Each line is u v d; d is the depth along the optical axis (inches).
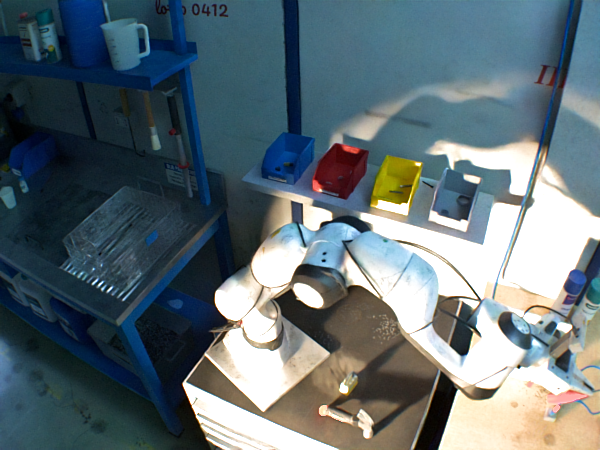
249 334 51.70
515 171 48.34
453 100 47.23
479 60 43.29
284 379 53.81
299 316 62.13
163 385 77.23
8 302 92.50
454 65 44.90
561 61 37.83
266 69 55.77
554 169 44.00
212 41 56.75
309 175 55.36
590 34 34.56
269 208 69.93
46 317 87.29
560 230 49.45
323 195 52.19
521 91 42.93
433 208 48.30
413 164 52.02
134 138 75.00
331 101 54.37
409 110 50.40
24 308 91.26
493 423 42.72
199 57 59.18
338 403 51.60
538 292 55.90
